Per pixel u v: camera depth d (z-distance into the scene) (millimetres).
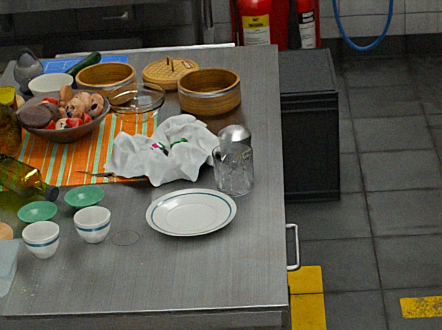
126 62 2802
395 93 4391
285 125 3507
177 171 2162
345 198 3654
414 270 3232
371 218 3524
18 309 1825
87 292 1858
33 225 1984
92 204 2098
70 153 2344
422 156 3884
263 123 2412
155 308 1801
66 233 2043
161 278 1882
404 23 4694
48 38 4716
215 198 2101
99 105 2396
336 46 4750
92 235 1977
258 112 2466
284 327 3028
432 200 3597
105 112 2356
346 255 3337
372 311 3062
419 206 3568
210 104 2445
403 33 4718
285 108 3477
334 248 3379
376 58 4739
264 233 1992
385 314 3044
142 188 2182
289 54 3751
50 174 2262
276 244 1955
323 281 3219
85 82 2629
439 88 4406
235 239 1981
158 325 1812
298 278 3244
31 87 2582
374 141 4019
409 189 3676
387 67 4640
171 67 2637
